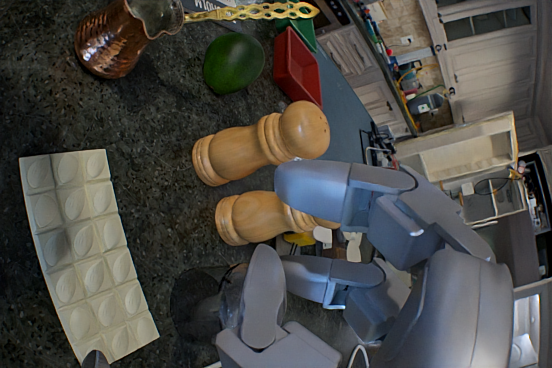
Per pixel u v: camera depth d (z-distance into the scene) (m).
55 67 0.201
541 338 2.227
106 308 0.196
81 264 0.192
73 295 0.180
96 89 0.237
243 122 0.417
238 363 0.092
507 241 2.347
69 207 0.192
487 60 2.177
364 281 0.158
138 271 0.241
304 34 0.665
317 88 0.588
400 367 0.075
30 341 0.144
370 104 2.384
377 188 0.127
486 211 2.974
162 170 0.287
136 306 0.219
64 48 0.209
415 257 0.117
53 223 0.180
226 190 0.360
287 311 0.406
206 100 0.362
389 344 0.105
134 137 0.266
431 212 0.112
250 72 0.373
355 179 0.128
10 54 0.163
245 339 0.100
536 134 2.706
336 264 0.168
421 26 2.356
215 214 0.334
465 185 2.923
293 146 0.275
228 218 0.326
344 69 2.117
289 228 0.305
